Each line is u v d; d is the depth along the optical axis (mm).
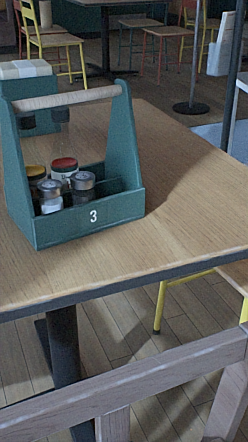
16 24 5924
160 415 1281
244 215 748
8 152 644
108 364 1438
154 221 734
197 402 1317
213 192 818
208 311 1642
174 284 1457
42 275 615
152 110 1225
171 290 1743
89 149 994
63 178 719
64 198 719
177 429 1244
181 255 653
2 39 5442
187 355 527
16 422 457
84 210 672
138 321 1601
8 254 658
